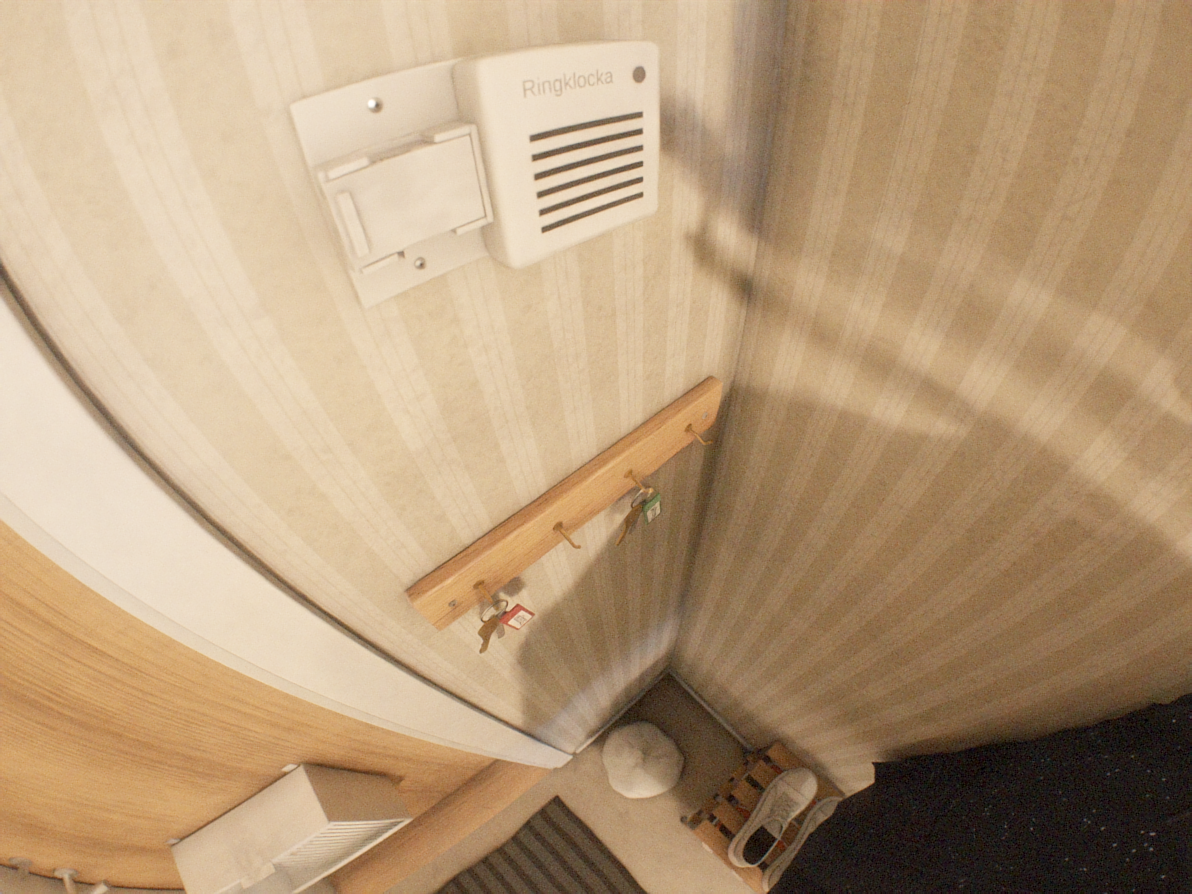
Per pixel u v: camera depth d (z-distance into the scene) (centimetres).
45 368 8.9
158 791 34.5
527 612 37.2
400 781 84.9
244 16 9.1
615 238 26.8
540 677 61.7
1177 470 18.1
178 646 31.3
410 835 105.6
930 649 45.0
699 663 116.3
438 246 19.1
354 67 12.7
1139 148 13.5
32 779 18.4
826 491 47.3
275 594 21.1
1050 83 15.6
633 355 34.7
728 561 73.0
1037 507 28.3
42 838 18.5
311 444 20.0
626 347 33.6
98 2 5.4
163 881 40.2
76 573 12.7
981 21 16.4
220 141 11.0
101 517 12.3
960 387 29.9
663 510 57.0
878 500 41.9
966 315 27.1
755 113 28.6
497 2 14.5
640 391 38.2
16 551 16.8
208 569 17.4
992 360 26.9
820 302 36.4
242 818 45.9
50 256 8.2
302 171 13.7
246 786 47.5
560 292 26.3
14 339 7.6
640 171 20.8
